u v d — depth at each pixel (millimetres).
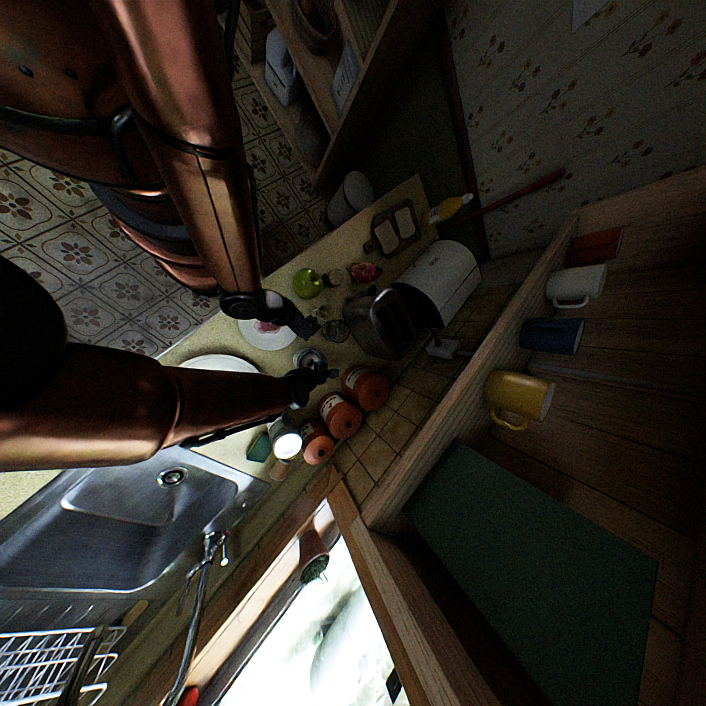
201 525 576
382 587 192
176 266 740
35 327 77
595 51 497
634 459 291
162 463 613
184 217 167
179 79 101
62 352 84
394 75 764
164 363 446
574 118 591
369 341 646
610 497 281
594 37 486
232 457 572
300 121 1011
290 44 747
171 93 102
